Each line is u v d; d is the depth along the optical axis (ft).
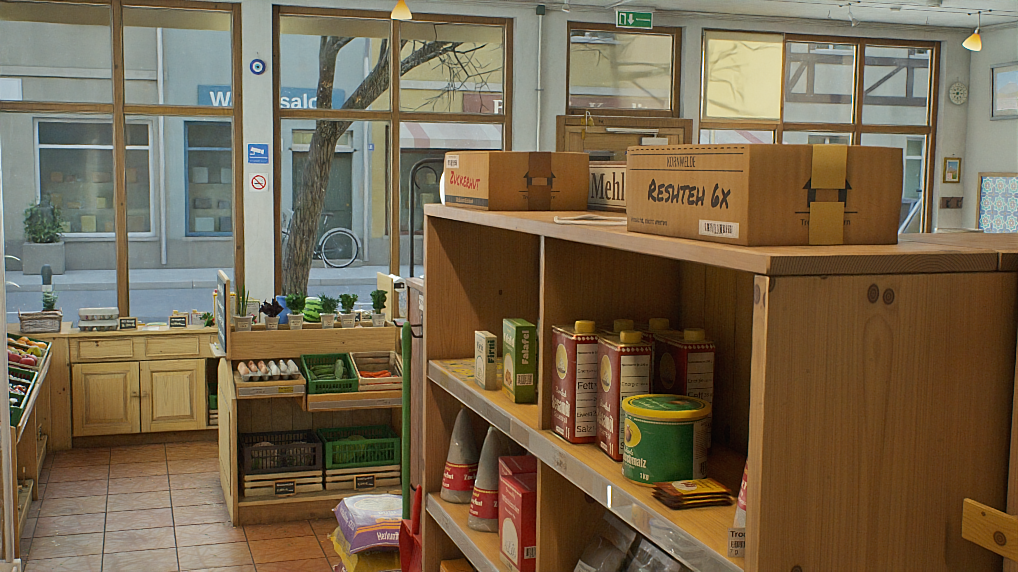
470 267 8.778
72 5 24.917
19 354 20.564
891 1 26.834
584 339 6.050
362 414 20.850
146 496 20.529
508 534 7.193
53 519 19.144
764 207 4.333
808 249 4.218
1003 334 4.338
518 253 8.886
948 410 4.297
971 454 4.351
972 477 4.364
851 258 4.094
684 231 4.759
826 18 29.982
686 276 6.546
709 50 29.462
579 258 6.427
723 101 29.740
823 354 4.101
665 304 6.623
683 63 29.296
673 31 29.263
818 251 4.121
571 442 6.124
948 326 4.256
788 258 4.015
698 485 5.093
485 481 7.938
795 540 4.147
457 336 8.804
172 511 19.694
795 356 4.065
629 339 5.724
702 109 29.570
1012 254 4.312
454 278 8.748
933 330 4.237
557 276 6.398
